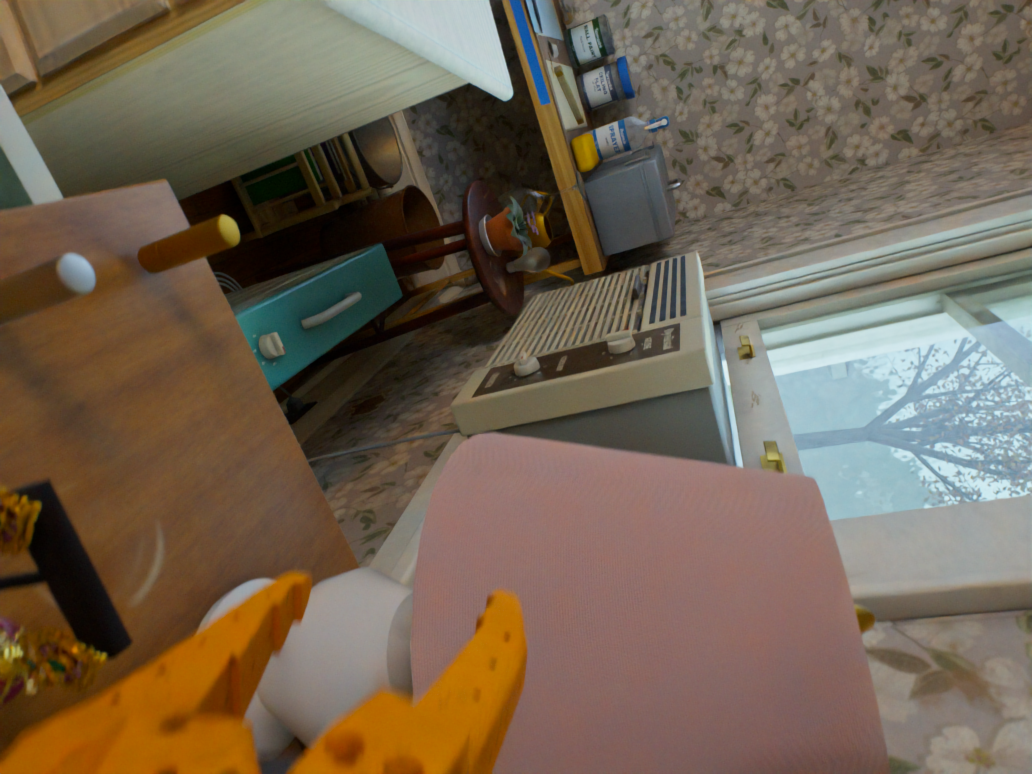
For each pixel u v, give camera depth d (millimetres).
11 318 319
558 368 849
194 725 98
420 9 723
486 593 278
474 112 2215
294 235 1855
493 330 1748
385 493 1043
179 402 437
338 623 378
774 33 1928
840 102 1961
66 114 734
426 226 2080
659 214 1681
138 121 814
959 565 520
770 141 2046
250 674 140
